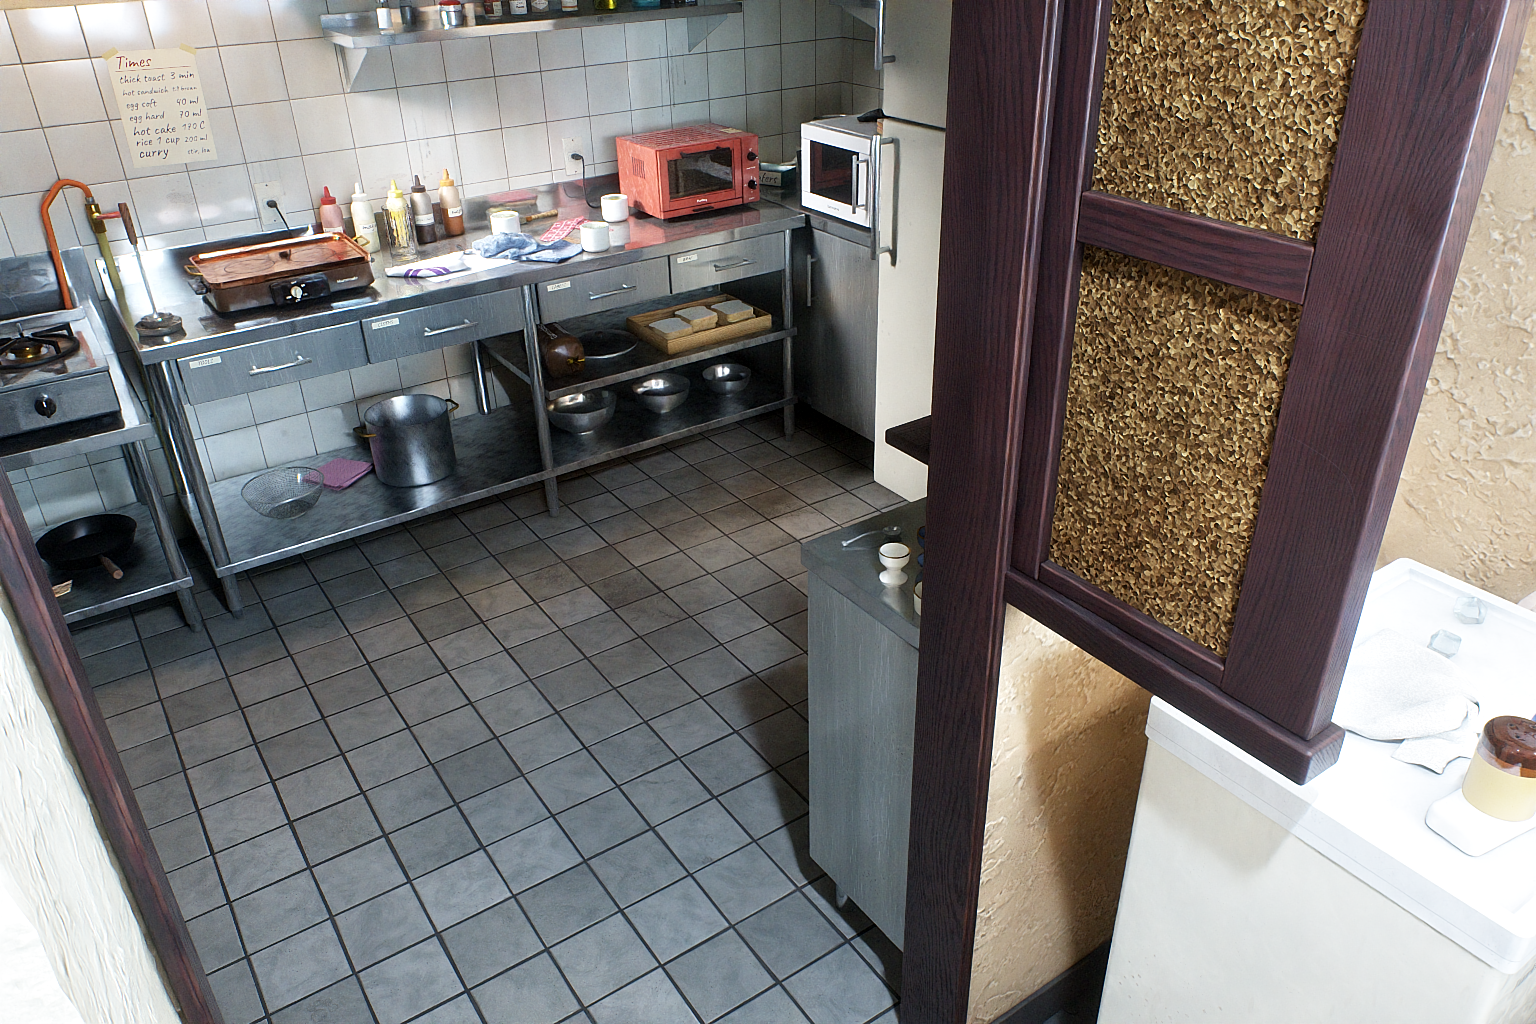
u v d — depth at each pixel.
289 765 2.576
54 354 2.752
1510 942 1.034
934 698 1.560
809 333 3.838
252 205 3.230
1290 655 1.072
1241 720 1.130
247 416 3.455
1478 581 1.741
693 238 3.403
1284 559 1.046
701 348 3.642
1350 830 1.144
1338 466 0.973
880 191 3.299
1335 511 0.988
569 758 2.574
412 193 3.350
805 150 3.540
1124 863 1.908
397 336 3.018
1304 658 1.060
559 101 3.617
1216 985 1.377
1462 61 0.801
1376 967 1.170
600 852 2.325
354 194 3.274
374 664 2.904
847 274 3.534
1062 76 1.094
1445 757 1.231
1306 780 1.092
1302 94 0.922
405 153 3.412
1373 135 0.867
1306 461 0.997
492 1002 2.017
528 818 2.413
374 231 3.313
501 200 3.624
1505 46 0.788
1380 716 1.271
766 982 2.040
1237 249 0.996
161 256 3.138
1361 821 1.152
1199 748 1.283
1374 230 0.888
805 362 3.911
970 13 1.141
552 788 2.490
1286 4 0.911
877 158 3.062
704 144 3.503
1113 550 1.248
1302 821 1.192
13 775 0.563
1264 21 0.931
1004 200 1.178
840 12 4.074
